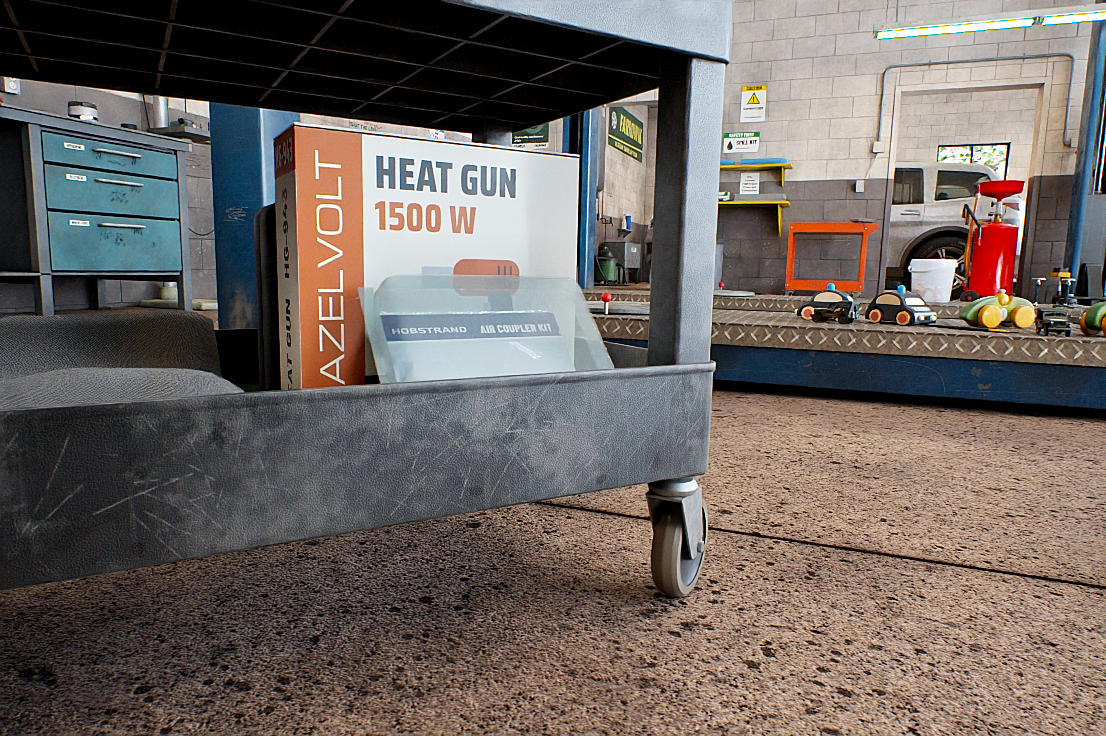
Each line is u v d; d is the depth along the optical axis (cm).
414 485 47.8
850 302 179.0
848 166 719.6
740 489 99.5
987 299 178.9
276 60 62.9
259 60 62.3
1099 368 148.5
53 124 310.3
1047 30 647.1
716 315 205.8
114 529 39.2
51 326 69.5
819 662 55.9
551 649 56.9
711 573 71.8
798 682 53.1
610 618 62.1
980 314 177.7
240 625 59.6
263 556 73.5
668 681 52.9
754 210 757.4
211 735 45.8
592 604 64.6
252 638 57.6
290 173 55.1
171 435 40.0
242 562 72.0
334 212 55.4
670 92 57.4
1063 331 158.0
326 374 56.7
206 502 41.4
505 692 51.1
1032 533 85.0
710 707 49.8
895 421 147.6
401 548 76.4
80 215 326.2
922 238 810.1
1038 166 661.0
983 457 119.9
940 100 1318.6
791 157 737.9
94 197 331.7
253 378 81.0
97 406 37.9
